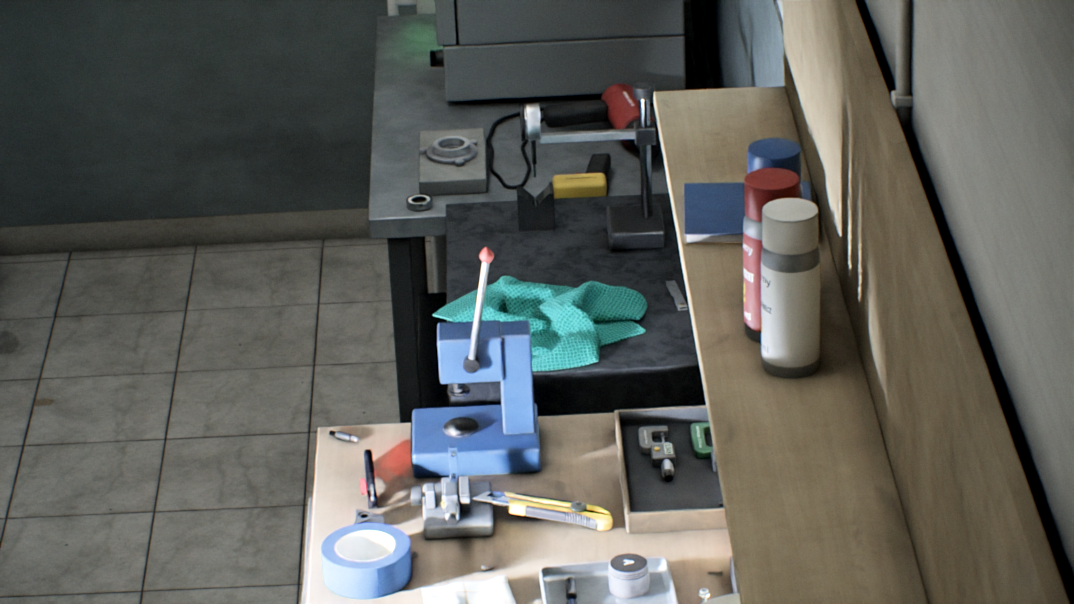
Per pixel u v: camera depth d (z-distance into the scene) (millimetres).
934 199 3027
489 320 4244
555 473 4246
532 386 4236
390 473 4264
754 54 5024
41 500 6014
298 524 5894
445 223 5279
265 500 5983
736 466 3209
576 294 4630
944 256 2834
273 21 6816
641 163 4872
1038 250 2448
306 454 6145
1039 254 2444
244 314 6730
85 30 6809
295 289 6834
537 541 4082
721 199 3781
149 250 7052
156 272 6943
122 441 6226
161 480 6070
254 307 6760
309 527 4269
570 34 5637
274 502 5975
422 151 5438
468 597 3953
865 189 3302
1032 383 2509
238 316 6722
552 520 4130
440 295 6375
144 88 6880
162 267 6966
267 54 6853
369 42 6849
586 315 4598
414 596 3967
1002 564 2487
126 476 6090
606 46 5651
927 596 2959
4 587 5717
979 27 2683
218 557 5792
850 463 3205
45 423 6305
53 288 6889
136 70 6859
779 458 3221
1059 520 2412
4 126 6910
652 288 4760
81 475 6100
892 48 3282
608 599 3937
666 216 4999
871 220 3262
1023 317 2537
